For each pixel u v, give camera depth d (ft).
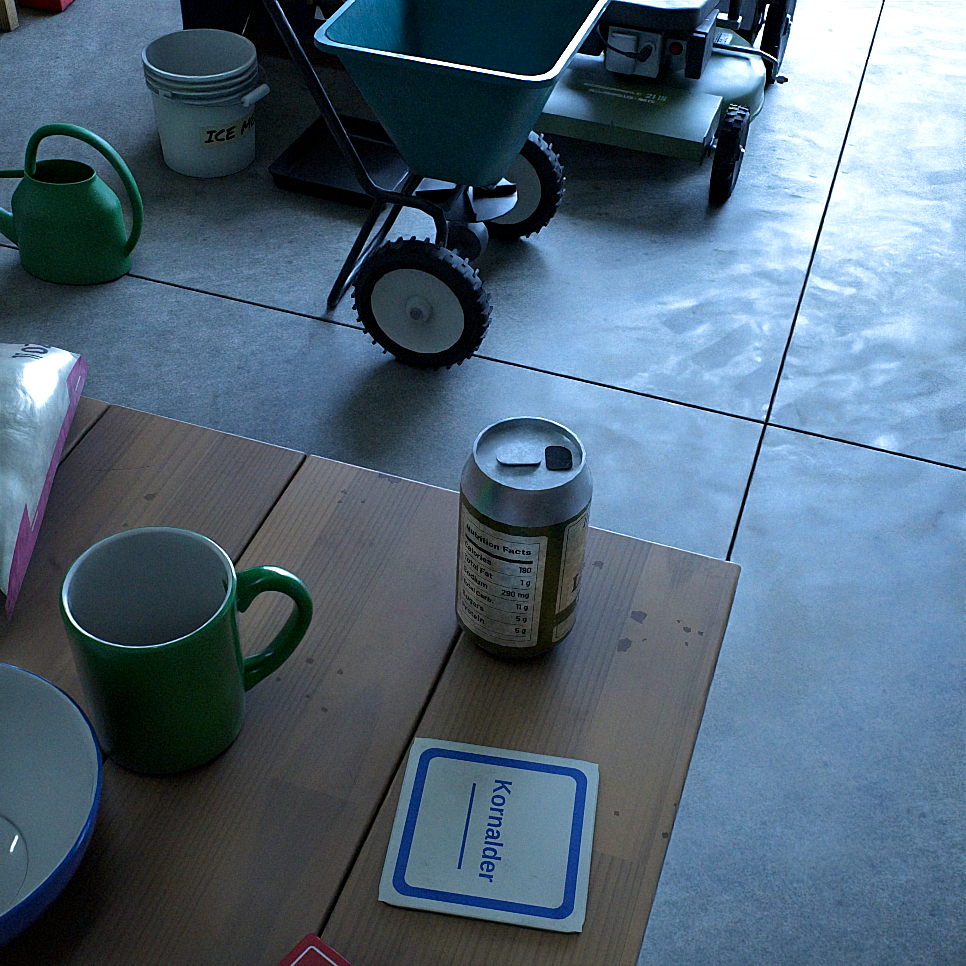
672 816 2.147
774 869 5.654
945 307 8.794
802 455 7.638
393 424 7.700
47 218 8.286
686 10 9.338
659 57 9.607
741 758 6.069
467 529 2.208
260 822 2.107
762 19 10.733
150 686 2.001
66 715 2.002
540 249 9.119
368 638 2.395
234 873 2.040
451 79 7.034
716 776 5.991
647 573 2.541
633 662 2.378
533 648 2.325
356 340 8.278
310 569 2.514
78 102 10.406
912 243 9.361
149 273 8.726
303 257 8.934
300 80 10.826
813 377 8.181
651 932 5.419
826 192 9.834
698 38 9.454
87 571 2.098
